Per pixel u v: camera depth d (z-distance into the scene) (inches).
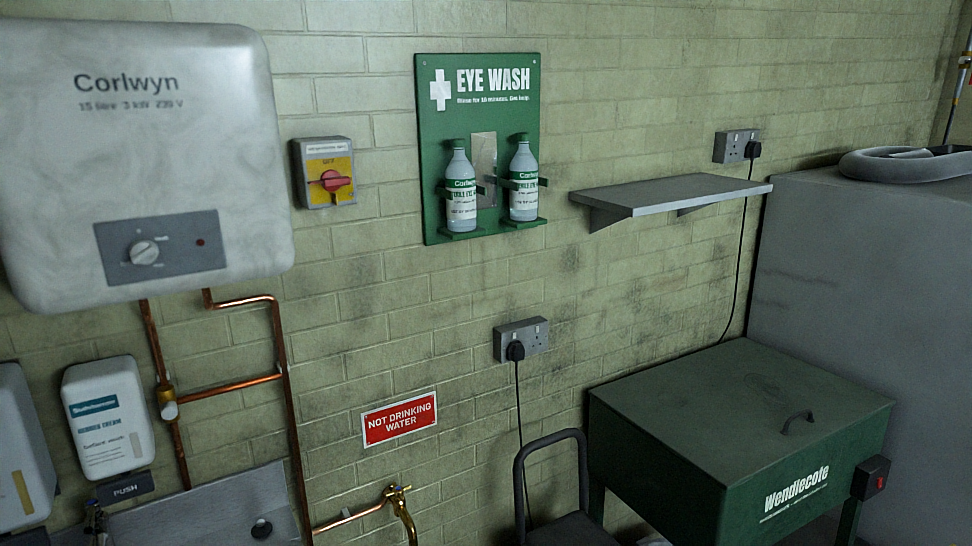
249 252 34.07
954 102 85.35
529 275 60.29
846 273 68.14
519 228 53.49
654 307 71.61
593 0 54.71
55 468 43.13
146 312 40.30
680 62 62.32
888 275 64.27
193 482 48.61
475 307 57.99
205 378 46.64
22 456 37.19
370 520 58.98
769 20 67.26
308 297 48.99
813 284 71.85
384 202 49.97
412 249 52.61
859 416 62.11
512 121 53.49
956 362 60.29
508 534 70.00
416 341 55.63
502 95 52.22
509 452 66.17
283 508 52.55
